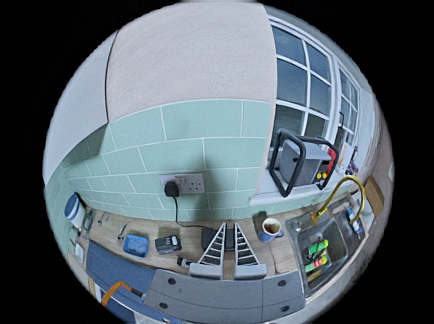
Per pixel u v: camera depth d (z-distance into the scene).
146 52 0.132
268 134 0.319
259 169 0.383
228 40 0.144
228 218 0.552
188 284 0.059
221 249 0.113
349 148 0.415
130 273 0.267
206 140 0.313
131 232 0.462
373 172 0.567
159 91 0.223
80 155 0.259
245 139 0.317
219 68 0.203
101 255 0.264
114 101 0.202
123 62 0.124
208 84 0.229
